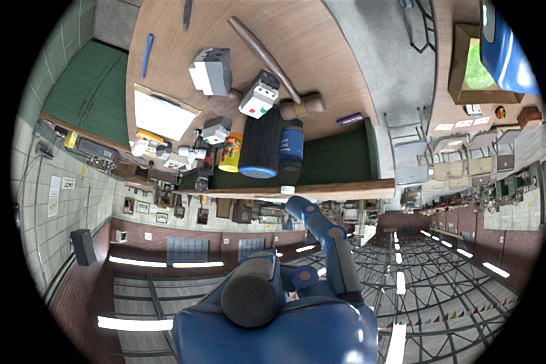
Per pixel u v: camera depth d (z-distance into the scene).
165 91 0.301
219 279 6.969
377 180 0.303
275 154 0.345
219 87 0.256
